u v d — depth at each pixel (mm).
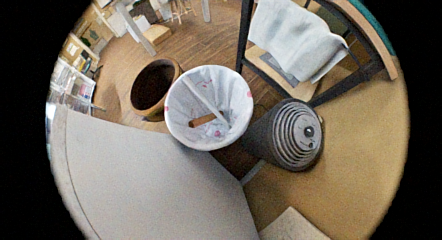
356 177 82
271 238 137
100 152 59
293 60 263
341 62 402
